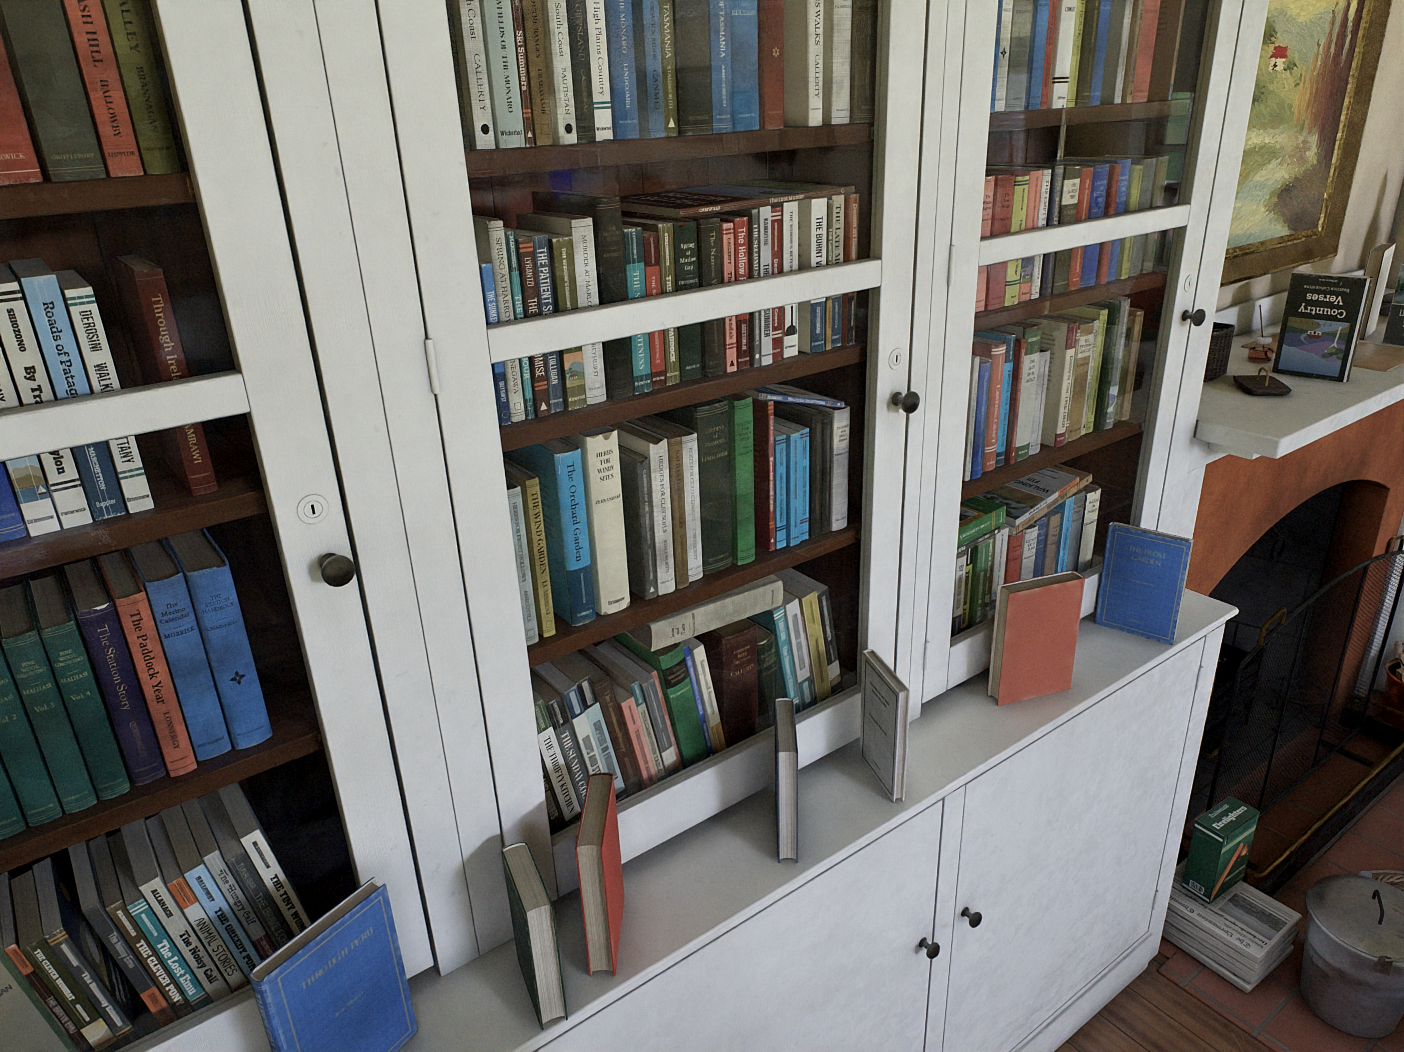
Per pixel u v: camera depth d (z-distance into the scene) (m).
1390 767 2.641
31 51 0.694
